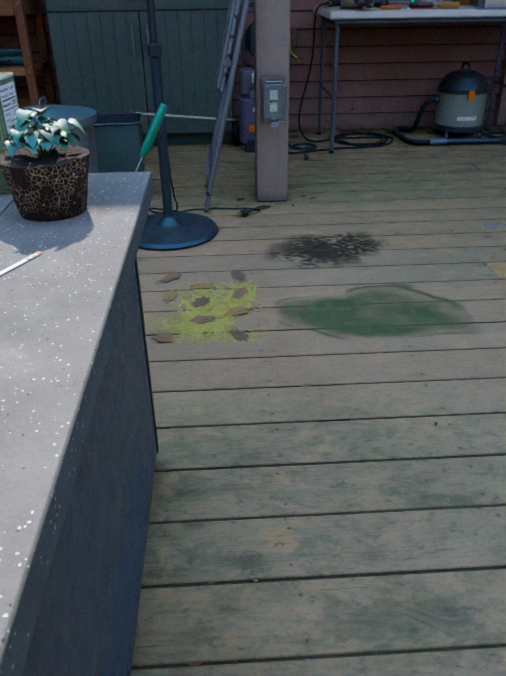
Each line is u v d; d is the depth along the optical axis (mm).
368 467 1336
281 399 1551
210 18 3461
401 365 1678
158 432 1445
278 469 1334
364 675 941
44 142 824
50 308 643
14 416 486
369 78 4050
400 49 3981
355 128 4204
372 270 2213
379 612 1033
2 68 3489
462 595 1059
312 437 1423
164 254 2362
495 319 1892
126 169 2809
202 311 1957
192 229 2496
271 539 1169
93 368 557
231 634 1002
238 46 2408
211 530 1190
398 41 3950
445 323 1872
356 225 2604
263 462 1353
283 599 1057
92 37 3476
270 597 1061
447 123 3856
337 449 1387
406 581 1085
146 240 2417
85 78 3580
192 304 2002
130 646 920
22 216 881
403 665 954
